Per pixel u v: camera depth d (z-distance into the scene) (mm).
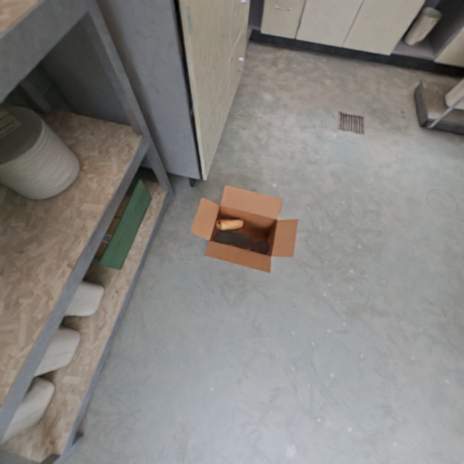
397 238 1149
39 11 340
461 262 1106
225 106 1190
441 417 853
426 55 1607
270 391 871
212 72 798
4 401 444
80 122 747
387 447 813
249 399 859
